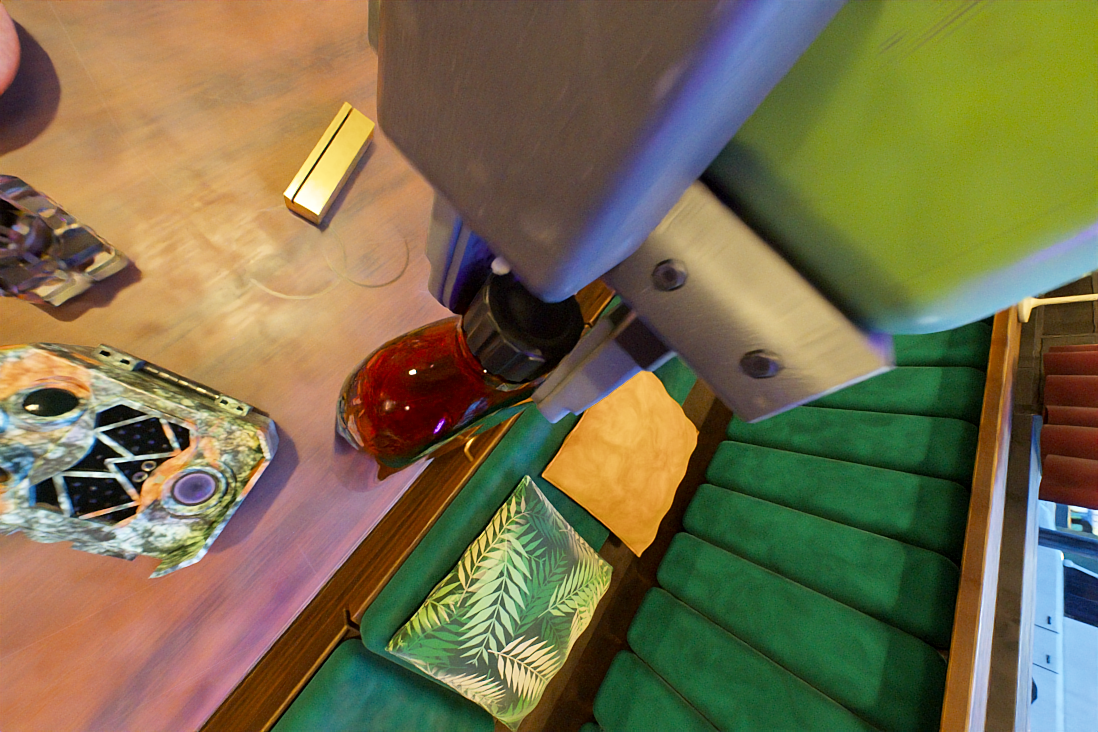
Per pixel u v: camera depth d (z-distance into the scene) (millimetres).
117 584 239
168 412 210
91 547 201
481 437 923
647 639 785
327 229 308
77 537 190
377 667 599
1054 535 2300
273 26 289
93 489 195
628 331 66
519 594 614
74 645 229
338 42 314
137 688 244
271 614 284
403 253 342
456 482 762
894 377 861
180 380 235
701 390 1227
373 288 327
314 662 611
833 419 880
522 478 739
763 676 629
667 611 801
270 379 285
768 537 782
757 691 621
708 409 1248
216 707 266
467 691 592
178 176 258
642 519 805
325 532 305
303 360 297
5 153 216
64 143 229
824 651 605
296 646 746
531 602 626
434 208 84
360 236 322
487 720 704
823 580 676
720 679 662
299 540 294
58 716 225
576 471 732
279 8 291
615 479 754
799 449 896
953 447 696
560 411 95
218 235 269
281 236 290
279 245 289
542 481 766
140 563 245
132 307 244
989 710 524
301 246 298
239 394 275
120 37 243
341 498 311
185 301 259
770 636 663
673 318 53
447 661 564
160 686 250
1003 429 656
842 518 737
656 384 858
